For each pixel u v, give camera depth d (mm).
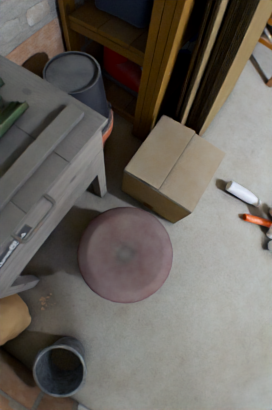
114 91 1041
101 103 753
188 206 799
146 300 948
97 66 680
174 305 954
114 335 903
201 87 757
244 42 573
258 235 1065
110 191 1041
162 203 876
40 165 448
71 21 713
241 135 1186
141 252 680
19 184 423
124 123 1129
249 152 1167
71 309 909
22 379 742
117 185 1051
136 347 900
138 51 684
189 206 800
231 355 926
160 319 935
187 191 812
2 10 512
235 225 1064
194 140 861
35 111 475
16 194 430
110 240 679
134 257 672
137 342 905
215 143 1156
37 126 467
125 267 665
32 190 435
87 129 476
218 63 656
